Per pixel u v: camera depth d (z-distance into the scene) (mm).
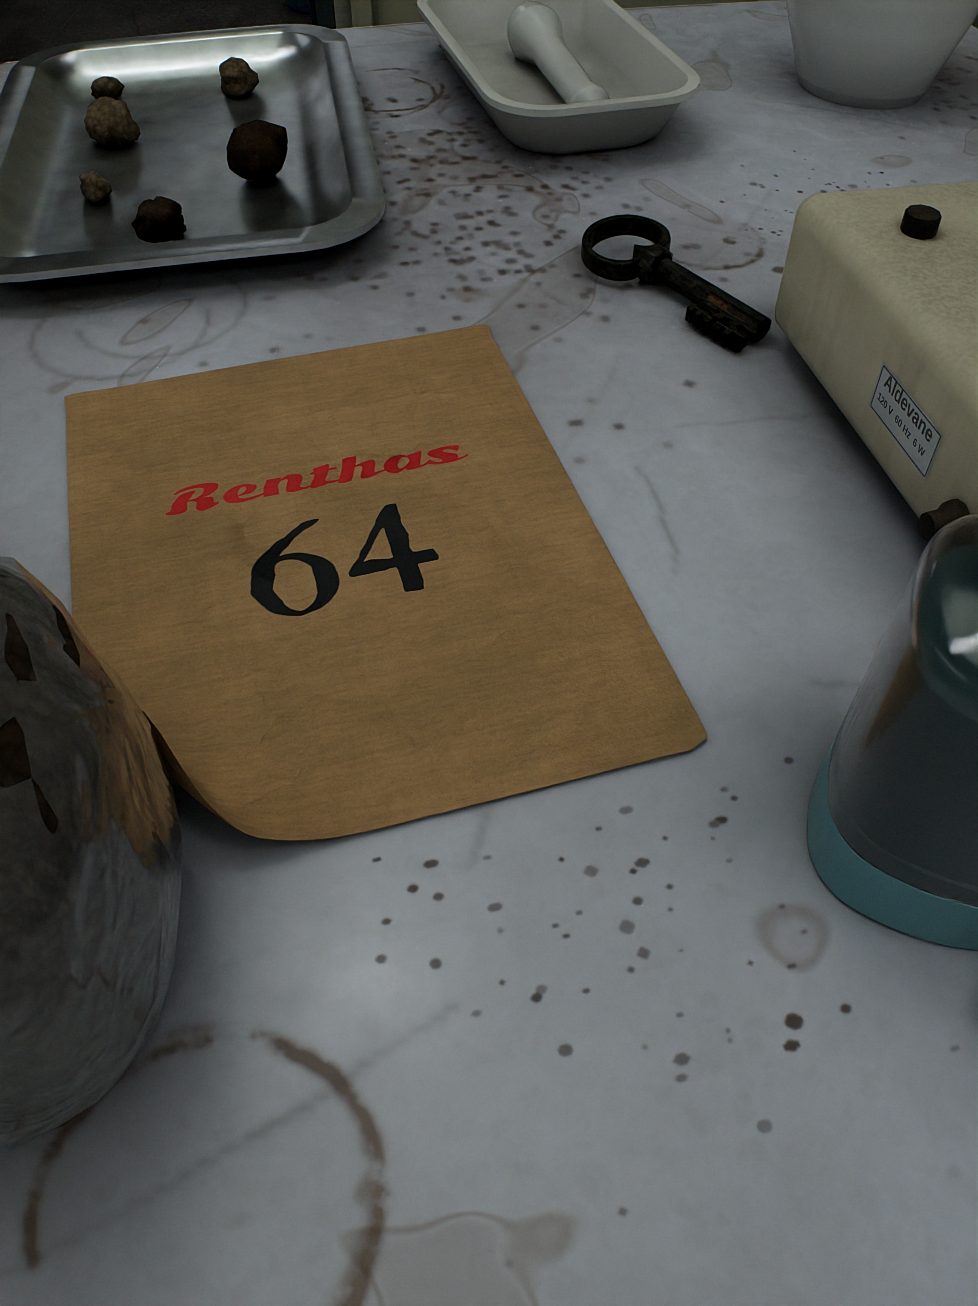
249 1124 247
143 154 591
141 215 505
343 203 522
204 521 385
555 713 326
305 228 492
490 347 460
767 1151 242
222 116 626
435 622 352
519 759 314
